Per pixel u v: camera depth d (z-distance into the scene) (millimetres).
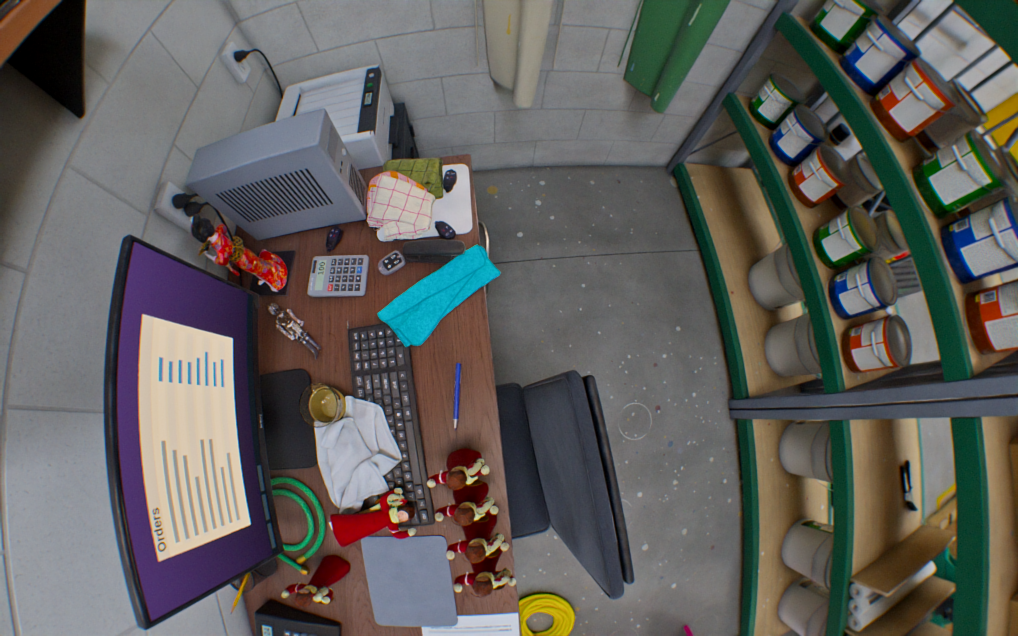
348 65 934
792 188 905
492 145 1474
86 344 343
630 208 1603
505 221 1583
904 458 682
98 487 317
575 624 1152
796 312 1350
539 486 896
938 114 361
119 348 290
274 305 716
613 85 1131
